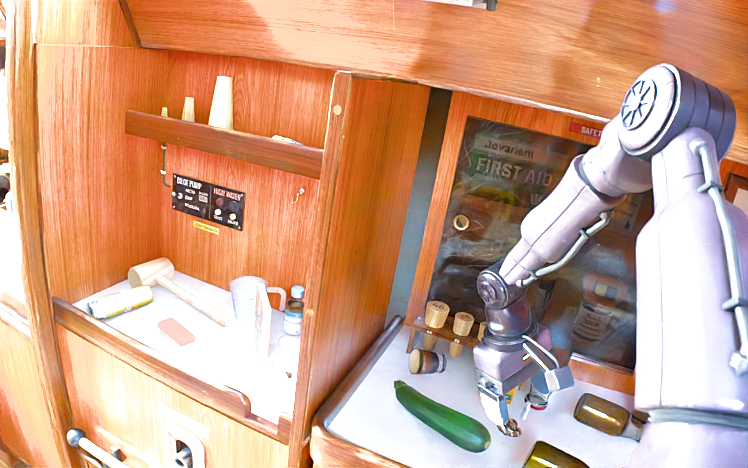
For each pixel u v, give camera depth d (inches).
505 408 22.95
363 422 29.29
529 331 22.43
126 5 33.29
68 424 38.74
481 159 39.17
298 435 27.20
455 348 36.60
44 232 32.34
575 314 45.70
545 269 19.12
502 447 28.69
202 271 44.20
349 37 28.60
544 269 19.20
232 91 35.39
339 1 26.92
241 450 30.01
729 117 10.74
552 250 17.90
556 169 37.49
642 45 21.45
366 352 34.70
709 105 10.72
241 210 40.21
